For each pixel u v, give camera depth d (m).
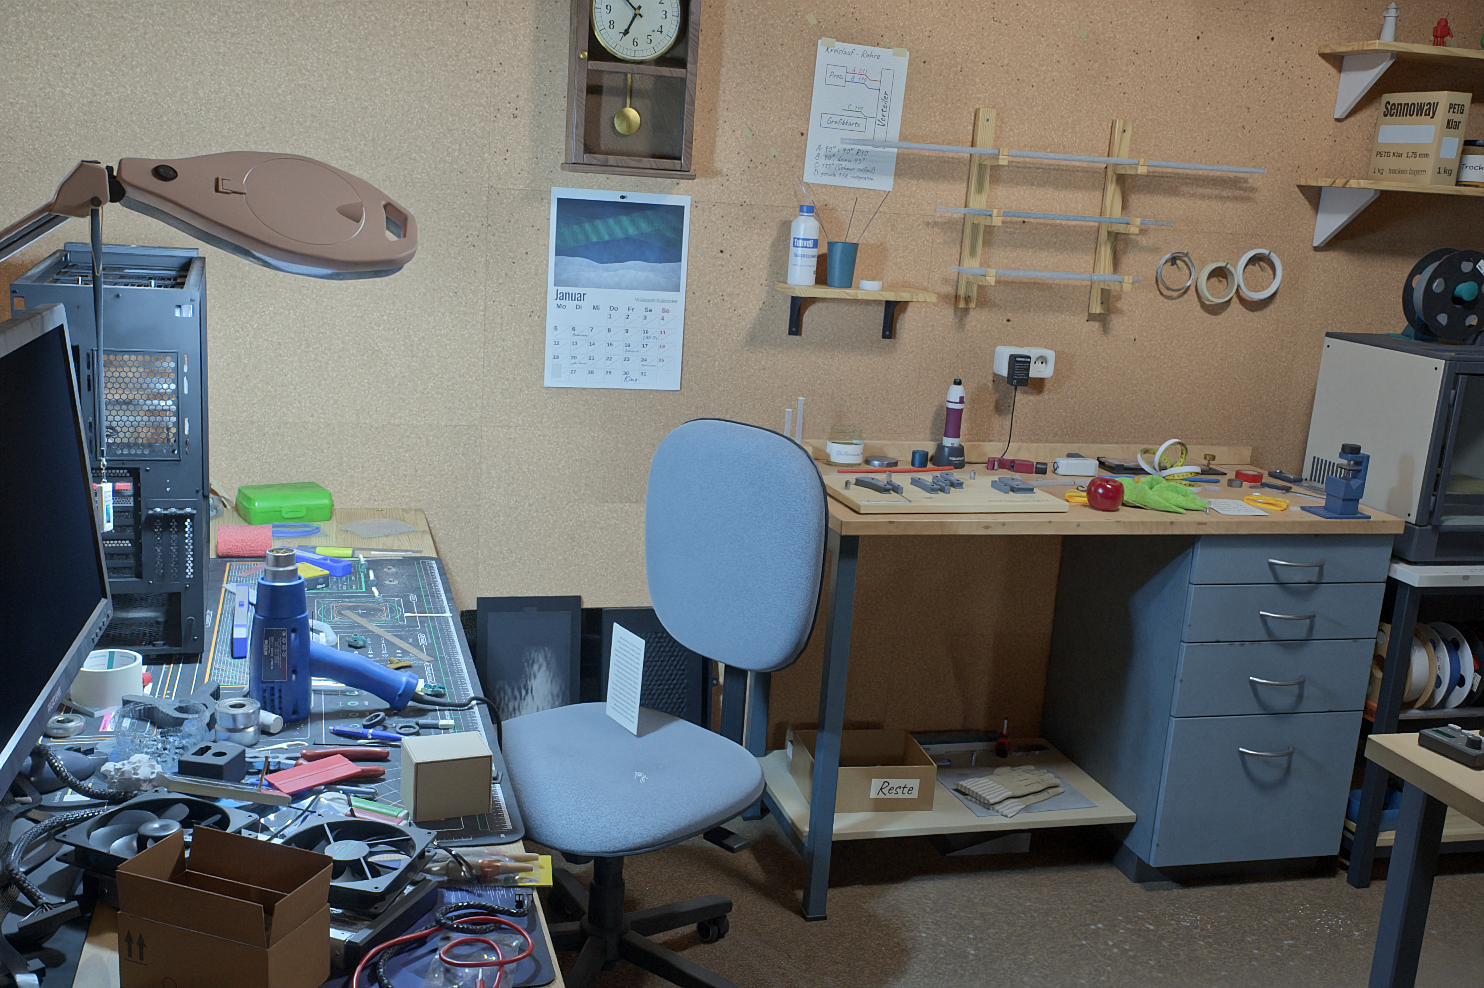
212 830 1.403
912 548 3.510
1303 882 3.374
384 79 2.939
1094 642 3.462
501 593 3.259
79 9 2.767
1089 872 3.341
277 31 2.866
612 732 2.728
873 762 3.399
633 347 3.202
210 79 2.854
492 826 1.704
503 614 3.247
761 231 3.223
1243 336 3.617
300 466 3.075
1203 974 2.946
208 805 1.591
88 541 1.691
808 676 3.517
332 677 1.979
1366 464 3.122
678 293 3.200
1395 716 3.273
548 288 3.120
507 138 3.030
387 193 2.992
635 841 2.363
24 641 1.401
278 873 1.378
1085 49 3.326
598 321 3.168
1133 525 2.985
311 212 1.872
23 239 1.744
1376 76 3.405
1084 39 3.320
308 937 1.337
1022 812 3.246
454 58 2.965
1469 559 3.256
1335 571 3.170
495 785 1.813
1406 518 3.228
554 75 3.025
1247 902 3.258
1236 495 3.297
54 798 1.702
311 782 1.745
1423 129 3.407
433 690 2.078
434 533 3.186
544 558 3.267
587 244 3.122
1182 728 3.160
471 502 3.191
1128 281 3.347
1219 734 3.190
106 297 1.992
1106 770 3.410
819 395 3.352
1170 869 3.324
